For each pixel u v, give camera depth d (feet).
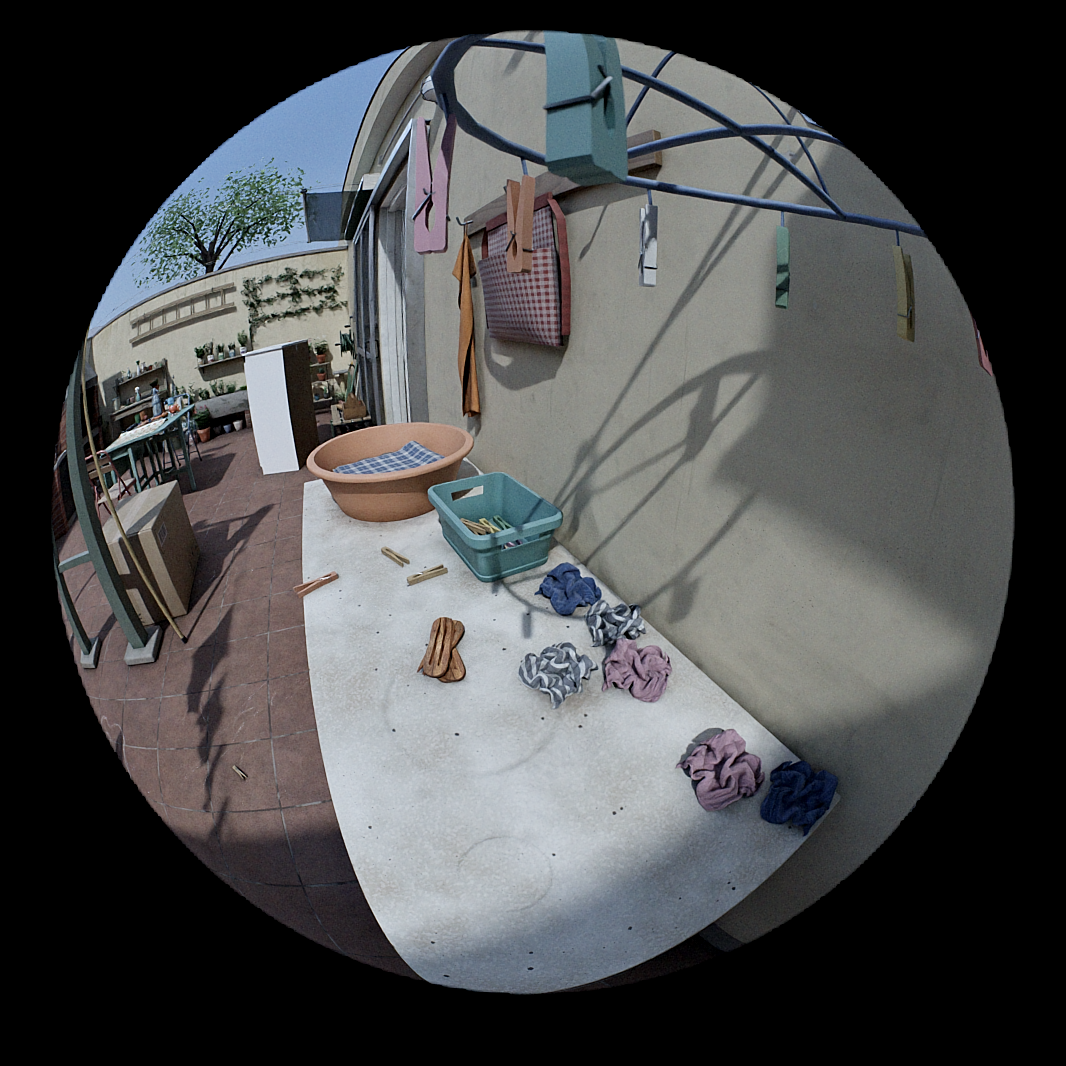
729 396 1.334
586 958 0.588
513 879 0.881
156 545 4.484
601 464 2.141
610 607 2.001
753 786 1.070
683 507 1.672
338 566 2.335
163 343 12.411
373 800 1.094
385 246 7.375
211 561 6.592
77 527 7.156
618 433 1.960
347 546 2.540
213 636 4.849
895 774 0.751
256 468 11.166
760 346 1.157
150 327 11.433
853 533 0.991
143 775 2.168
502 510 2.862
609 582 2.294
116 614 3.613
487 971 0.529
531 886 0.859
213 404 14.424
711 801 1.066
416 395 5.067
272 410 9.946
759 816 0.990
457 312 3.603
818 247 0.827
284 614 5.537
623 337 1.757
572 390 2.228
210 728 3.432
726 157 0.939
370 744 1.306
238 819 2.486
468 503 2.756
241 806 2.655
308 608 1.972
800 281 0.937
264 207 14.766
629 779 1.215
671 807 1.094
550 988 0.435
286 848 2.402
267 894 1.712
